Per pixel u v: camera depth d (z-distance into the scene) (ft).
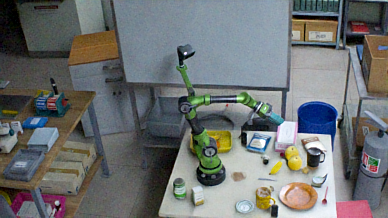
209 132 9.704
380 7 17.680
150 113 12.455
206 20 9.839
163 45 10.382
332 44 17.727
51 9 17.769
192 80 10.775
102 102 13.580
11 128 10.196
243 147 9.368
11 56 19.623
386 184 11.457
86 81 13.123
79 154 11.582
